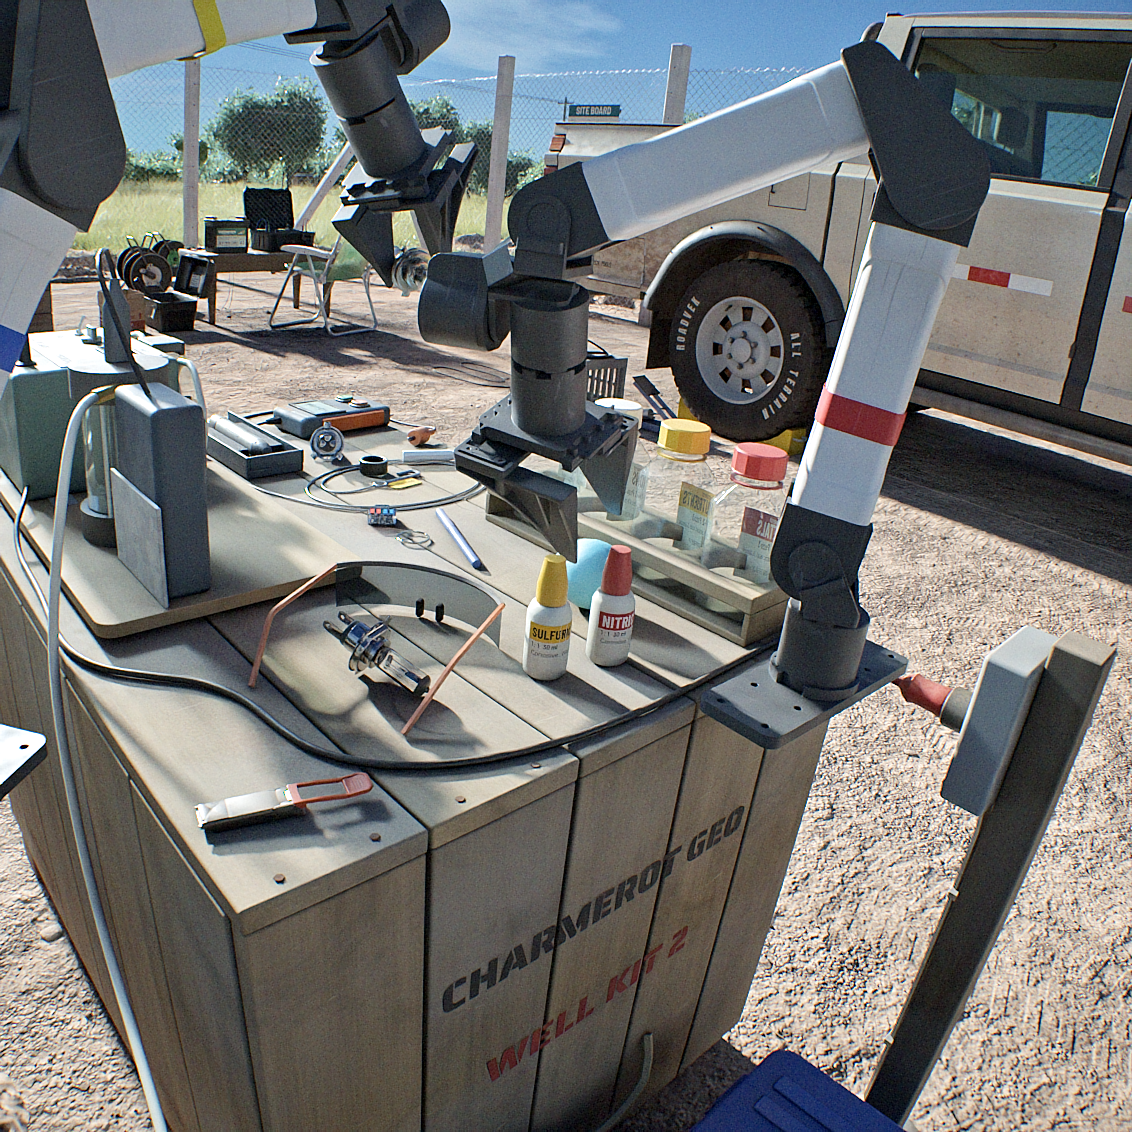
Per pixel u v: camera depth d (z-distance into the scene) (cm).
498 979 60.1
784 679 66.3
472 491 103.9
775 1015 108.3
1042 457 427.3
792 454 371.5
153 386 68.1
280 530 83.1
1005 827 70.7
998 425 293.0
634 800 63.8
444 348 529.8
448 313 63.5
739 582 74.5
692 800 70.1
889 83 48.1
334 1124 53.2
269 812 47.9
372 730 57.8
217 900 44.2
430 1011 55.9
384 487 102.4
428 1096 59.7
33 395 80.5
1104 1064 101.0
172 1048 66.4
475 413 386.4
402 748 56.3
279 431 120.5
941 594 245.5
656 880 70.9
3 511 86.0
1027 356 281.8
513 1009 63.1
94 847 69.6
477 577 82.1
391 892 49.0
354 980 49.5
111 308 64.2
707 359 389.7
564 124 415.6
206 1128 65.2
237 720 57.2
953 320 298.3
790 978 114.4
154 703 57.8
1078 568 277.4
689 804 70.0
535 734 59.3
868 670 69.6
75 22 42.1
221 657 64.3
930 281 52.8
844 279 324.9
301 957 45.8
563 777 56.5
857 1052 103.1
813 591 60.5
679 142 55.0
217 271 547.0
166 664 62.5
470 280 63.3
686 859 73.5
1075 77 326.5
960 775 70.2
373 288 798.1
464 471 69.5
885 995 112.0
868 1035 105.6
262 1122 50.6
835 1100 75.8
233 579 72.4
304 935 45.4
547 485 66.8
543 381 64.5
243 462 100.6
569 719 61.4
